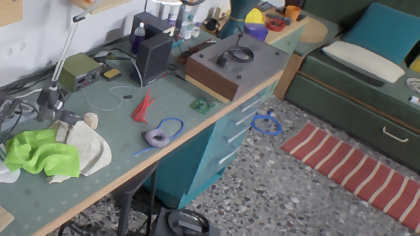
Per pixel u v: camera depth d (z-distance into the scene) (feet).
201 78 6.091
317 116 10.436
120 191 5.638
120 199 8.117
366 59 9.303
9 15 5.265
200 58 6.130
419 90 9.121
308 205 8.253
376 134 9.414
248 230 7.727
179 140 5.270
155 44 5.788
